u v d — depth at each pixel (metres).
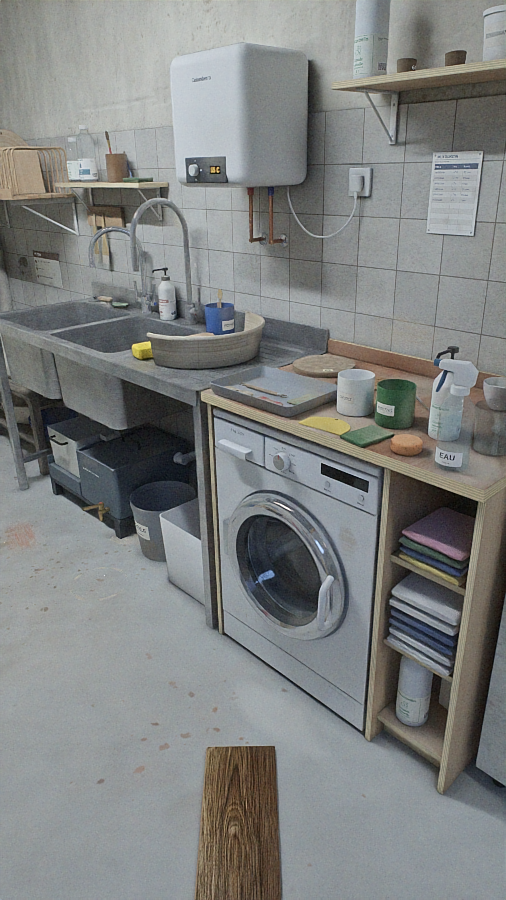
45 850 1.526
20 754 1.779
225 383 1.866
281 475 1.732
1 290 3.989
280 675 2.037
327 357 2.093
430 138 1.735
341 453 1.554
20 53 3.128
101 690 1.993
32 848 1.531
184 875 1.466
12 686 2.016
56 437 3.024
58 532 2.874
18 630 2.262
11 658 2.132
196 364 2.066
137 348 2.174
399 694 1.722
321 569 1.650
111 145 2.795
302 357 2.098
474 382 1.270
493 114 1.598
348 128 1.911
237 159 1.874
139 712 1.909
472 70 1.413
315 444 1.607
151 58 2.456
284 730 1.838
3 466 3.530
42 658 2.129
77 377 2.482
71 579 2.539
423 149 1.759
